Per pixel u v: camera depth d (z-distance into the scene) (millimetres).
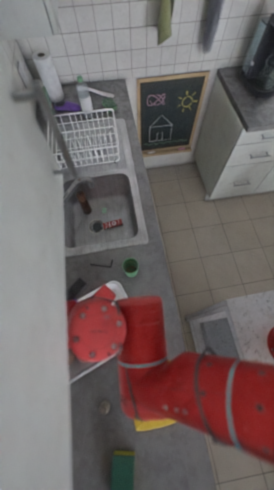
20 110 269
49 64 1175
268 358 779
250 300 861
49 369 239
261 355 783
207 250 1931
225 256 1908
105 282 897
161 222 2043
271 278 1828
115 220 1196
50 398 230
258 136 1385
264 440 224
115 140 1222
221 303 918
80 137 1201
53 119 281
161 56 1365
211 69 1493
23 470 168
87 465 668
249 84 1362
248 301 860
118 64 1365
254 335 810
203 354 326
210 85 1593
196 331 1527
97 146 1204
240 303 857
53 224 330
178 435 696
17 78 1110
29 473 175
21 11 588
